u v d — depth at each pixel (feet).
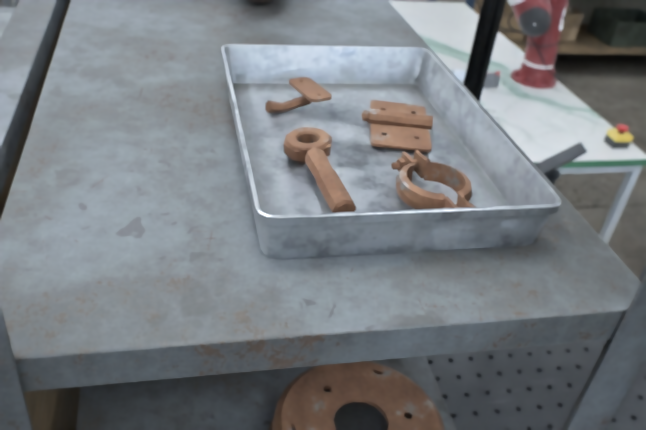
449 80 2.078
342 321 1.308
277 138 1.897
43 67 2.362
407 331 1.321
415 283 1.426
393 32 2.763
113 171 1.682
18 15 2.525
